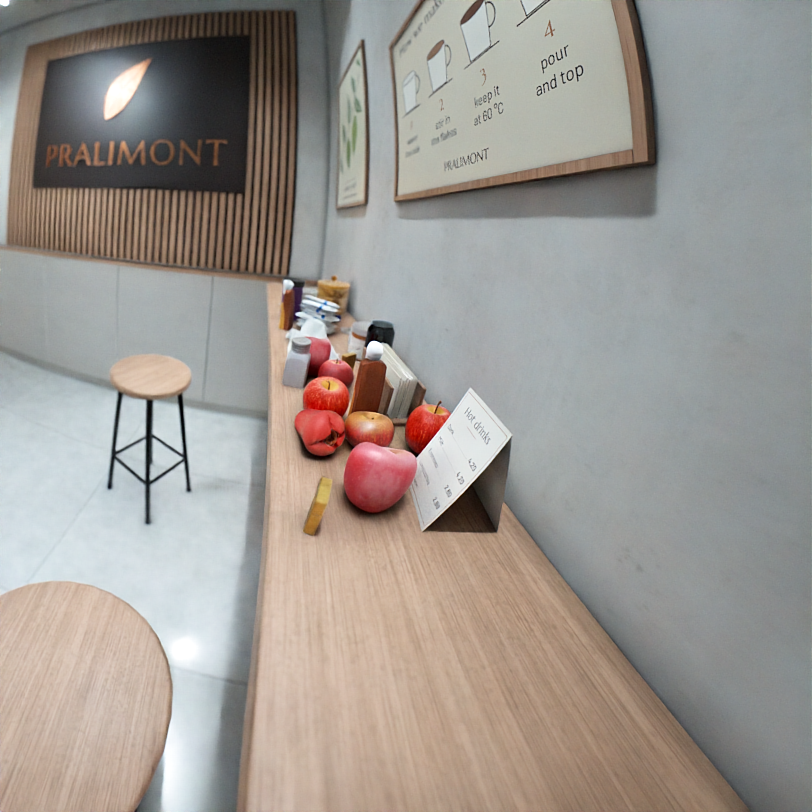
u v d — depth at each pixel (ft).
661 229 0.294
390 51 2.214
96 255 6.661
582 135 0.531
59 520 3.063
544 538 0.404
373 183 3.013
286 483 1.002
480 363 1.071
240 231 5.928
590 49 0.429
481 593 0.359
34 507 3.177
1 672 0.484
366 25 2.862
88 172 6.547
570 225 0.623
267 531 0.781
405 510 0.755
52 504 3.316
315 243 5.619
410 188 2.061
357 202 3.470
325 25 5.206
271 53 5.516
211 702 1.064
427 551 0.559
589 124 0.495
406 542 0.619
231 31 5.610
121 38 6.215
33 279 7.243
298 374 1.787
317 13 5.218
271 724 0.210
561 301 0.643
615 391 0.366
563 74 0.564
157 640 0.770
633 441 0.275
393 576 0.511
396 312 2.205
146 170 6.208
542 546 0.397
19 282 7.380
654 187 0.310
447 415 1.009
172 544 2.948
